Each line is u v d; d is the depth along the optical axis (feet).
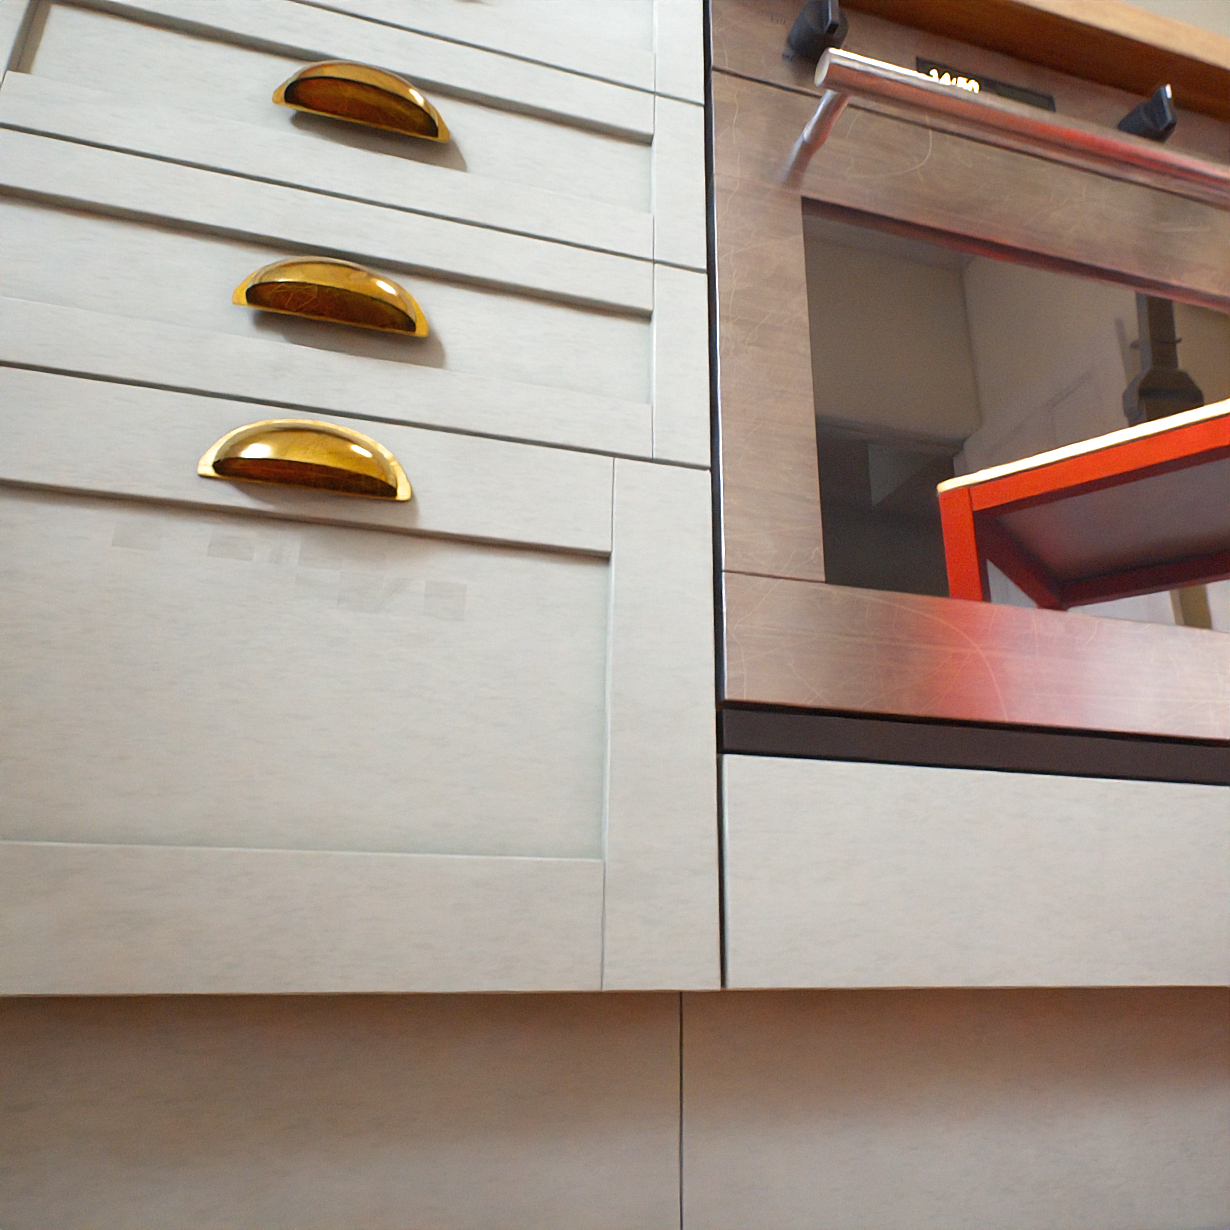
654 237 1.762
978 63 2.212
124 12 1.615
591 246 1.713
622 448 1.584
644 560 1.523
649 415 1.622
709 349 1.753
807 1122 1.504
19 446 1.305
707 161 1.903
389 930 1.231
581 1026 1.456
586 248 1.718
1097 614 1.988
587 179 1.795
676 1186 1.418
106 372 1.375
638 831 1.370
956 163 2.067
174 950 1.155
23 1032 1.255
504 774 1.368
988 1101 1.601
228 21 1.649
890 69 1.797
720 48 1.974
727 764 1.445
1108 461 2.897
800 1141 1.491
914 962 1.423
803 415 1.706
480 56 1.789
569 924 1.299
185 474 1.358
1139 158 1.962
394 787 1.318
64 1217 1.203
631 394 1.657
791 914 1.393
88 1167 1.227
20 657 1.239
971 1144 1.567
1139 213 2.194
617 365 1.669
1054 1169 1.593
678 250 1.766
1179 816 1.655
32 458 1.304
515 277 1.640
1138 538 2.744
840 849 1.451
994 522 3.062
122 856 1.173
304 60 1.699
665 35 1.954
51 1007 1.273
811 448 1.686
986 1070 1.618
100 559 1.309
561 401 1.581
